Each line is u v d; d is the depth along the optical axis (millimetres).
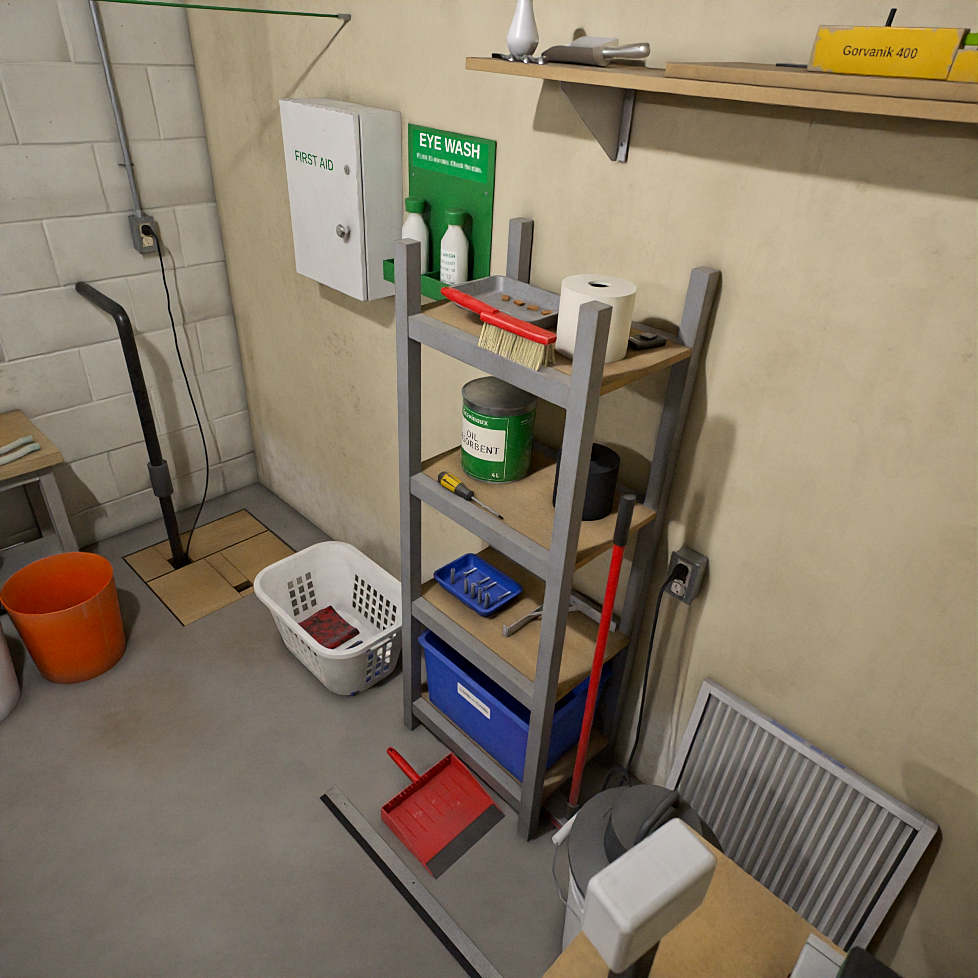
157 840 1829
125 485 2791
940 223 1074
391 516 2502
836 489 1325
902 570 1294
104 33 2174
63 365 2461
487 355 1327
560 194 1527
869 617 1370
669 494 1592
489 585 1918
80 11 2116
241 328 2807
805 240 1213
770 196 1228
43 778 1960
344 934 1664
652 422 1564
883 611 1346
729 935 835
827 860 1597
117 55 2216
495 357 1314
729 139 1243
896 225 1114
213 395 2893
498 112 1568
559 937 1681
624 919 574
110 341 2536
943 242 1080
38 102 2131
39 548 2524
